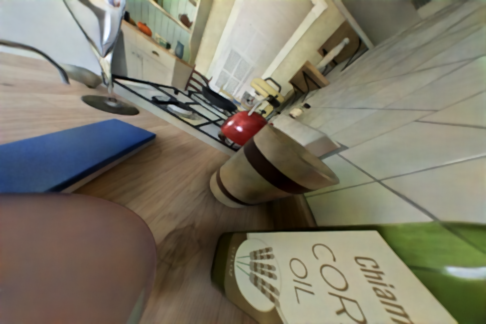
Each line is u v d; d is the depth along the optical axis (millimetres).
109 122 150
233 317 100
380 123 206
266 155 98
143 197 128
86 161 106
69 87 183
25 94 139
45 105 143
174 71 1512
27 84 150
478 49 170
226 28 1354
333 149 232
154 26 1472
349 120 277
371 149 184
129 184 130
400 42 363
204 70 1727
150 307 82
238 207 180
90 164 106
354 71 484
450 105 148
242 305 70
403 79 240
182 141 240
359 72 436
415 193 116
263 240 85
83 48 837
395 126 181
